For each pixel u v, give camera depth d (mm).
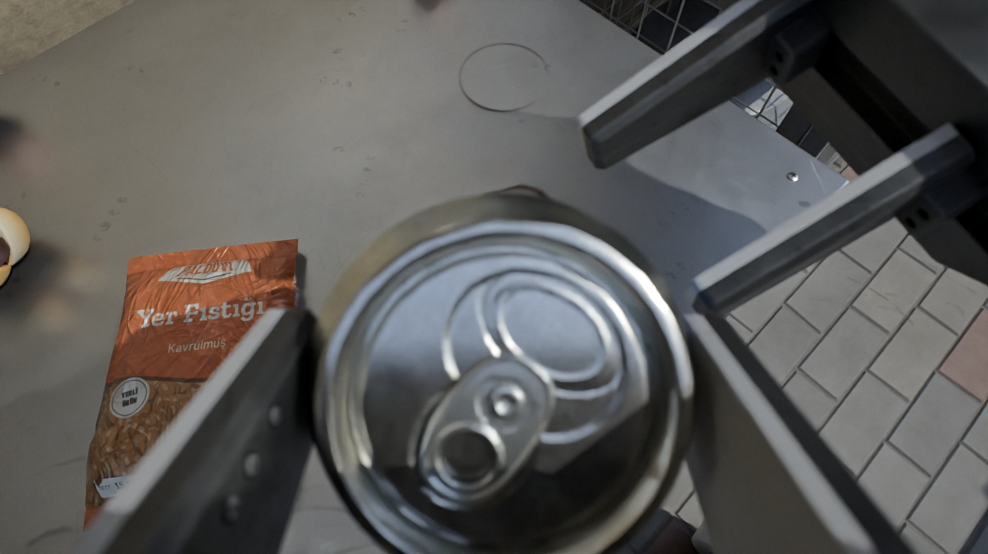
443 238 83
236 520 70
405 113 444
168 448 67
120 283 386
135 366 335
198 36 485
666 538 1031
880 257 1262
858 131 147
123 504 59
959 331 1186
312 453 336
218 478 66
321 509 323
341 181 418
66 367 362
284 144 434
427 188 414
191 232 402
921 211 126
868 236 1285
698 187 410
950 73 111
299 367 92
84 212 411
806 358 1169
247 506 73
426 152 428
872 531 58
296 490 92
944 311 1205
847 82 147
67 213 411
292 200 412
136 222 407
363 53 472
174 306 351
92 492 316
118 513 58
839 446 1093
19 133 444
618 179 414
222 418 73
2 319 377
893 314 1205
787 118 677
